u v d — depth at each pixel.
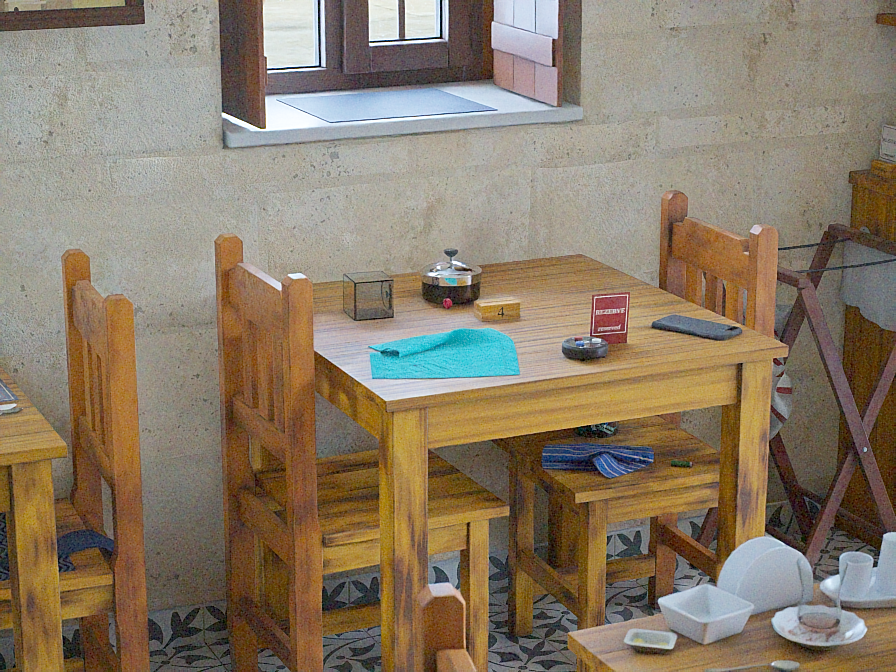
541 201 4.270
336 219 4.079
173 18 3.831
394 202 4.124
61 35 3.748
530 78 4.283
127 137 3.851
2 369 3.477
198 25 3.855
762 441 3.674
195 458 4.082
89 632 3.782
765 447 3.681
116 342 3.285
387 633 3.476
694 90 4.362
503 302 3.793
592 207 4.327
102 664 3.687
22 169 3.782
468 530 3.690
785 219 4.550
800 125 4.503
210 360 4.040
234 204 3.978
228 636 3.949
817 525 4.223
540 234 4.289
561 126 4.247
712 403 3.620
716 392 3.618
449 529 3.673
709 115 4.396
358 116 4.093
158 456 4.046
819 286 4.637
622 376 3.485
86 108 3.802
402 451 3.360
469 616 3.735
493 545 4.438
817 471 4.772
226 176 3.956
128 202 3.886
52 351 3.897
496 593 4.426
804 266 4.605
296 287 3.403
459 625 2.092
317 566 3.556
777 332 4.506
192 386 4.038
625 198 4.357
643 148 4.344
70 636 4.050
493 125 4.153
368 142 4.068
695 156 4.406
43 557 3.136
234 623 3.914
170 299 3.971
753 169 4.480
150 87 3.845
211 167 3.938
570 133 4.258
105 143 3.835
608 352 3.577
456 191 4.178
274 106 4.235
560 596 3.981
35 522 3.116
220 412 3.820
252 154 3.968
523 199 4.250
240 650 3.935
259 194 3.996
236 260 3.725
